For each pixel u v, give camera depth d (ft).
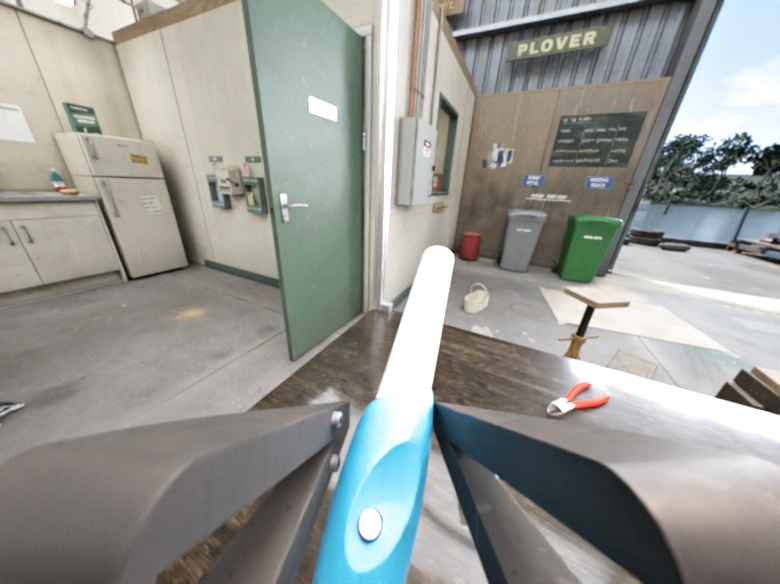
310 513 0.198
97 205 8.034
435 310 0.366
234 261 9.932
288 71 3.947
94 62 8.572
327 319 6.247
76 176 8.369
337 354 1.944
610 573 0.896
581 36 10.148
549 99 11.025
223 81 7.271
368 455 0.236
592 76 10.741
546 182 12.022
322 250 5.534
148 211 9.048
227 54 6.908
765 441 1.421
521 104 11.500
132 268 8.986
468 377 1.778
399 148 6.143
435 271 0.415
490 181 13.052
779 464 1.301
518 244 11.767
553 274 12.253
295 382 1.658
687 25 9.129
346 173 5.676
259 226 8.609
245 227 8.956
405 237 7.803
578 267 11.050
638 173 10.537
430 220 9.789
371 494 0.221
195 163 9.036
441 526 0.995
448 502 1.071
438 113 8.070
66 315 6.842
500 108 11.888
